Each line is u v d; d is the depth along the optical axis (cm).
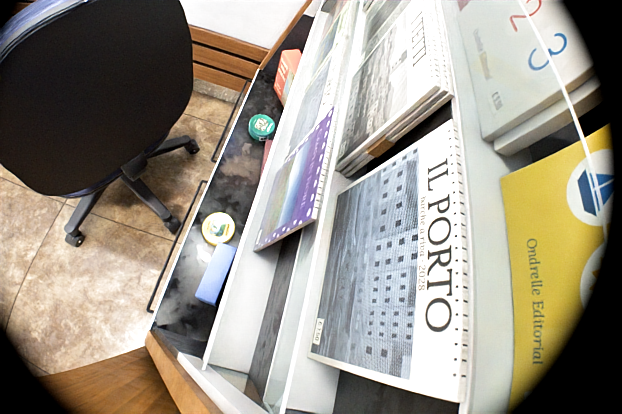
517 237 17.7
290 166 48.3
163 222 118.0
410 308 19.4
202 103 149.9
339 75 50.5
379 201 28.6
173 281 74.5
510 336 15.3
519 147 21.1
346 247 31.0
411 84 28.9
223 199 88.1
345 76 50.8
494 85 23.0
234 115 150.9
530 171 18.5
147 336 64.9
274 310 37.5
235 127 101.2
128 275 105.7
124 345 94.6
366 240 28.0
